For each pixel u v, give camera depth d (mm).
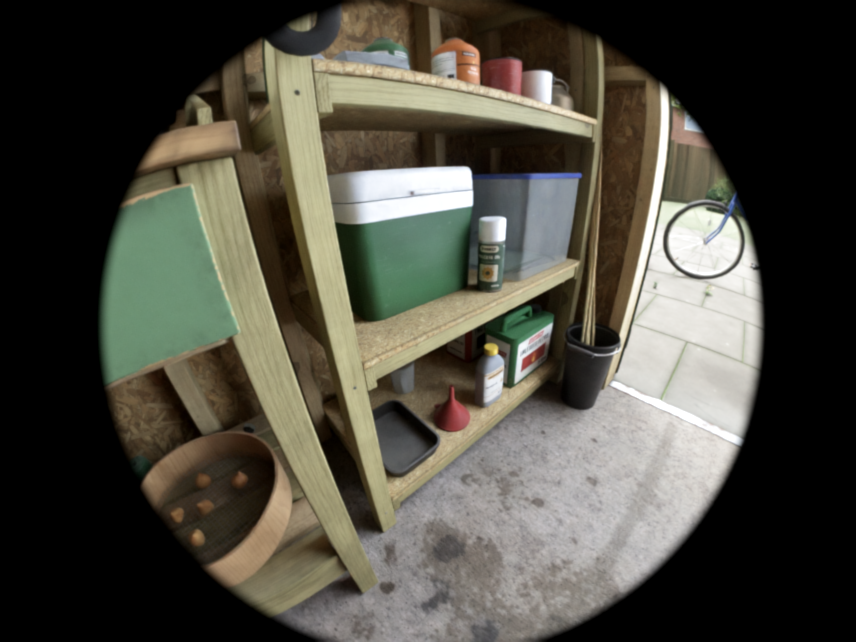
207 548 469
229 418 849
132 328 189
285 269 829
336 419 910
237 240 235
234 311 252
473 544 669
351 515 748
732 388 1039
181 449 588
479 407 926
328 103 317
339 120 592
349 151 832
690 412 969
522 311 982
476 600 557
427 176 566
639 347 1370
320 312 414
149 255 185
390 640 486
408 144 949
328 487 401
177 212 189
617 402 1059
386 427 868
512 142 942
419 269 634
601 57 664
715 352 1276
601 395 1100
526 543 660
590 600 519
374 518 716
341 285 412
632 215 899
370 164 889
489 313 690
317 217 359
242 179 588
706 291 1893
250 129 560
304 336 936
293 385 316
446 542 677
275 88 282
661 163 763
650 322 1582
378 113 561
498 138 975
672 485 734
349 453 933
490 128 851
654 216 858
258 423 770
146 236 179
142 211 172
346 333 443
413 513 749
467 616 528
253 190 610
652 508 688
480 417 888
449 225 647
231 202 222
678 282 2116
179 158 168
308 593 466
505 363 965
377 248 547
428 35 780
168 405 716
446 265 685
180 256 200
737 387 1038
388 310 617
